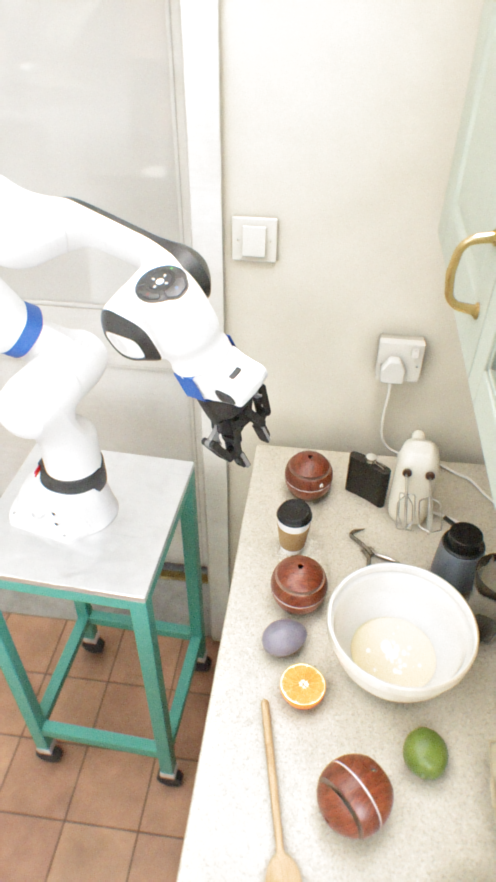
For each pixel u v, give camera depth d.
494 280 0.721
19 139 1.477
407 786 0.946
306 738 0.997
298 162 1.147
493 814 0.918
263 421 1.048
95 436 1.255
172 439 2.005
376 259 1.243
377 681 0.943
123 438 2.030
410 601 1.125
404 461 1.223
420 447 1.226
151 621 1.302
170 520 1.376
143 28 1.302
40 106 1.424
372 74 1.044
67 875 1.648
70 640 1.916
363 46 1.021
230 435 1.026
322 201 1.185
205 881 0.856
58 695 1.814
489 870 0.867
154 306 0.813
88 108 1.414
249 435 1.571
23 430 1.090
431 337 1.336
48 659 2.098
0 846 1.696
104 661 2.094
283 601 1.121
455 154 1.027
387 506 1.361
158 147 1.448
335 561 1.252
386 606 1.132
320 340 1.375
